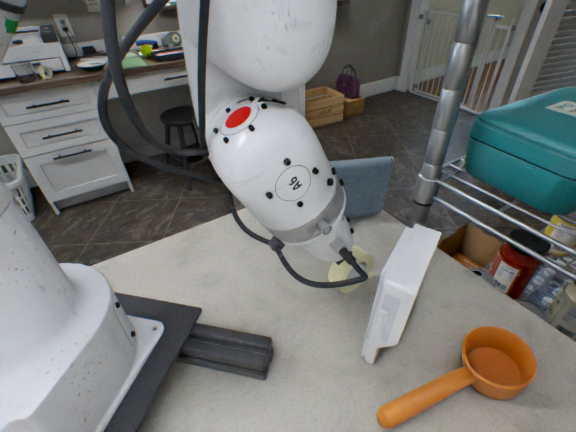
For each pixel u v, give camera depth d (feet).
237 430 0.955
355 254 1.239
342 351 1.132
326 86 10.701
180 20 0.723
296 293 1.331
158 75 6.460
